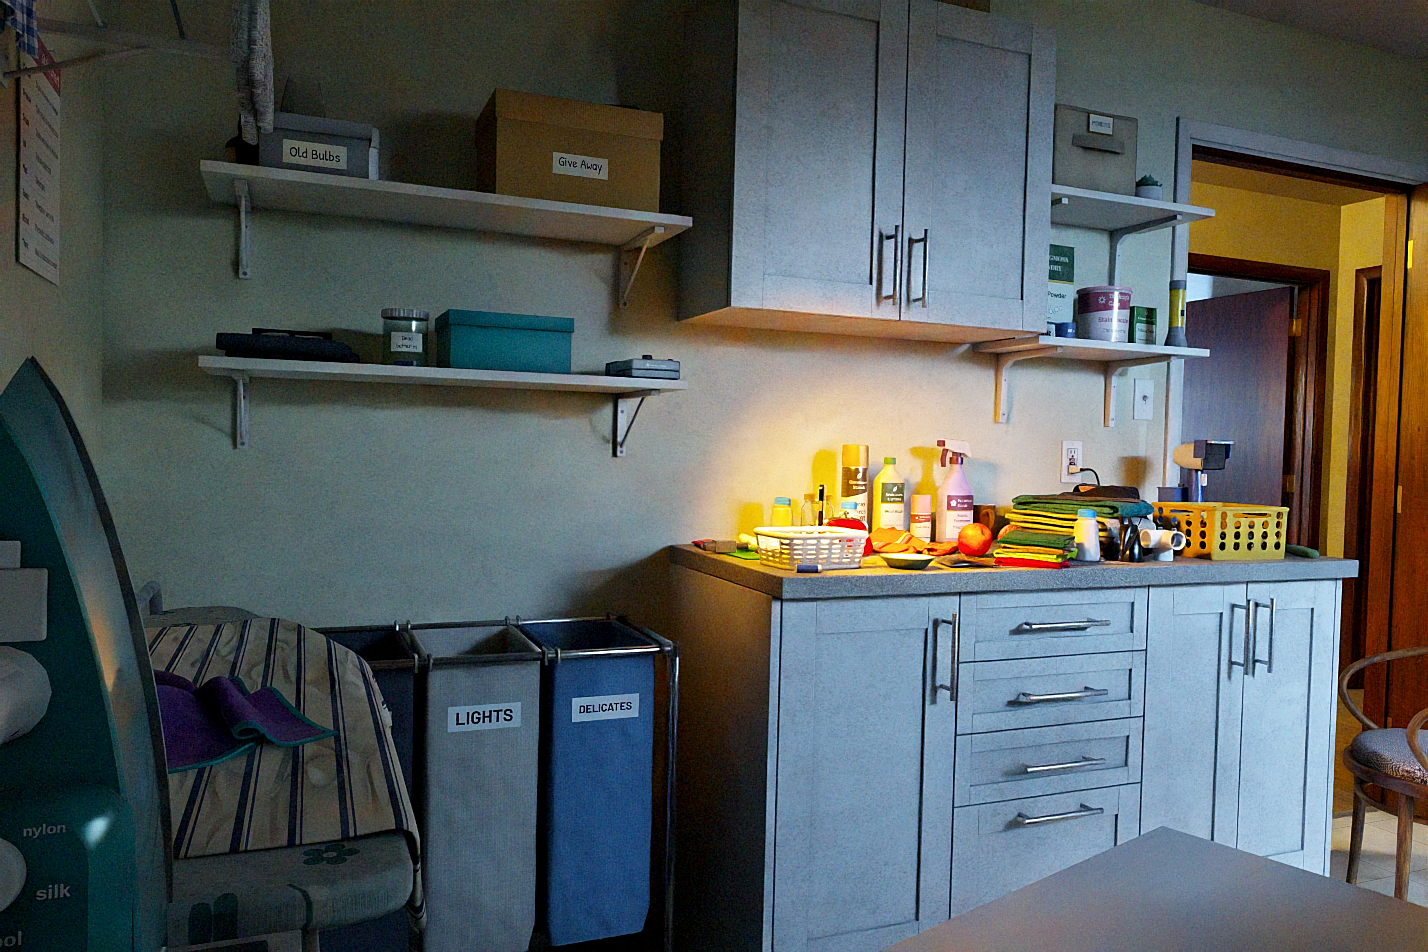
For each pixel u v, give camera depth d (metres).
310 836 0.603
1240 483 5.536
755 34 2.066
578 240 2.246
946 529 2.529
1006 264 2.335
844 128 2.161
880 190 2.191
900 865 1.988
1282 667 2.376
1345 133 3.184
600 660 1.933
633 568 2.335
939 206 2.260
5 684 0.373
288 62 2.020
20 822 0.395
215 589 2.004
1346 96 3.180
